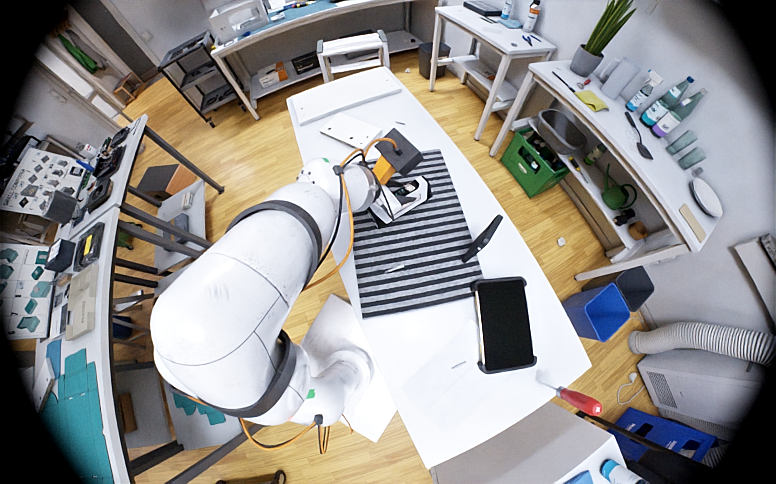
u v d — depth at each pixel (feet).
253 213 0.521
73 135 4.308
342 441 3.141
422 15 6.462
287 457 2.996
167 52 4.439
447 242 1.818
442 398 1.381
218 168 5.694
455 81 6.620
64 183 2.003
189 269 0.343
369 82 2.671
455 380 1.426
